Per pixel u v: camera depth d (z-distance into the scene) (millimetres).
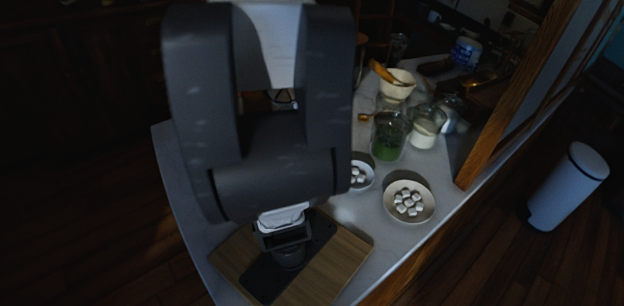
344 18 115
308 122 121
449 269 1453
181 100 74
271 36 112
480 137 602
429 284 1335
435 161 742
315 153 135
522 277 1587
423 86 1044
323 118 126
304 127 127
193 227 329
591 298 1624
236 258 333
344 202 528
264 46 114
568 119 3223
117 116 829
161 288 663
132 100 886
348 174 151
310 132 124
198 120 82
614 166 3078
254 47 110
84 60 564
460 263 1512
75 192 601
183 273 769
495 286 1471
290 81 141
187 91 74
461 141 863
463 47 1251
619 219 2517
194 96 77
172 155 389
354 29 118
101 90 694
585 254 1949
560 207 1783
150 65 907
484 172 790
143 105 967
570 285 1660
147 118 1019
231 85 91
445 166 743
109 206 699
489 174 792
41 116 446
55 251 415
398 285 941
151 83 958
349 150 145
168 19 61
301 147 130
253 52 112
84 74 583
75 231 519
